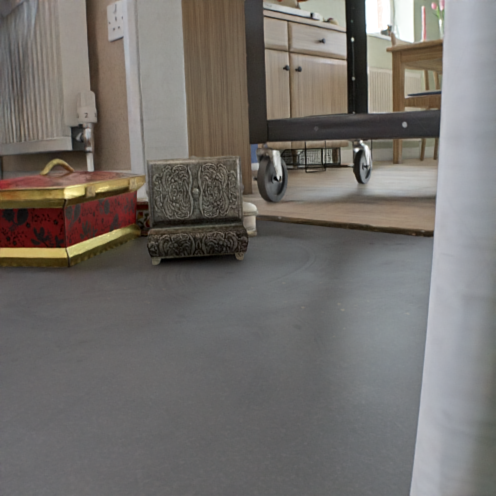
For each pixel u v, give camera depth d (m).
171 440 0.260
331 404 0.291
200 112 1.474
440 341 0.089
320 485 0.219
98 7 1.325
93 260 0.715
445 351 0.088
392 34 3.558
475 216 0.081
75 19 1.293
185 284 0.569
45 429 0.273
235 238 0.676
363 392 0.303
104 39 1.323
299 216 1.081
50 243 0.680
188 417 0.283
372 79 3.962
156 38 1.240
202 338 0.404
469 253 0.082
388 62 4.264
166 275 0.613
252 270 0.622
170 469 0.236
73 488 0.222
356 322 0.425
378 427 0.264
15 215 0.680
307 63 2.933
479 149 0.079
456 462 0.087
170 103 1.286
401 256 0.664
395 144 3.520
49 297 0.535
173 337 0.408
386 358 0.350
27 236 0.685
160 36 1.247
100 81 1.364
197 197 0.662
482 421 0.084
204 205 0.663
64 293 0.549
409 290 0.510
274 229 0.922
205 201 0.663
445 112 0.086
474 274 0.082
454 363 0.086
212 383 0.325
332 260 0.658
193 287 0.555
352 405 0.289
